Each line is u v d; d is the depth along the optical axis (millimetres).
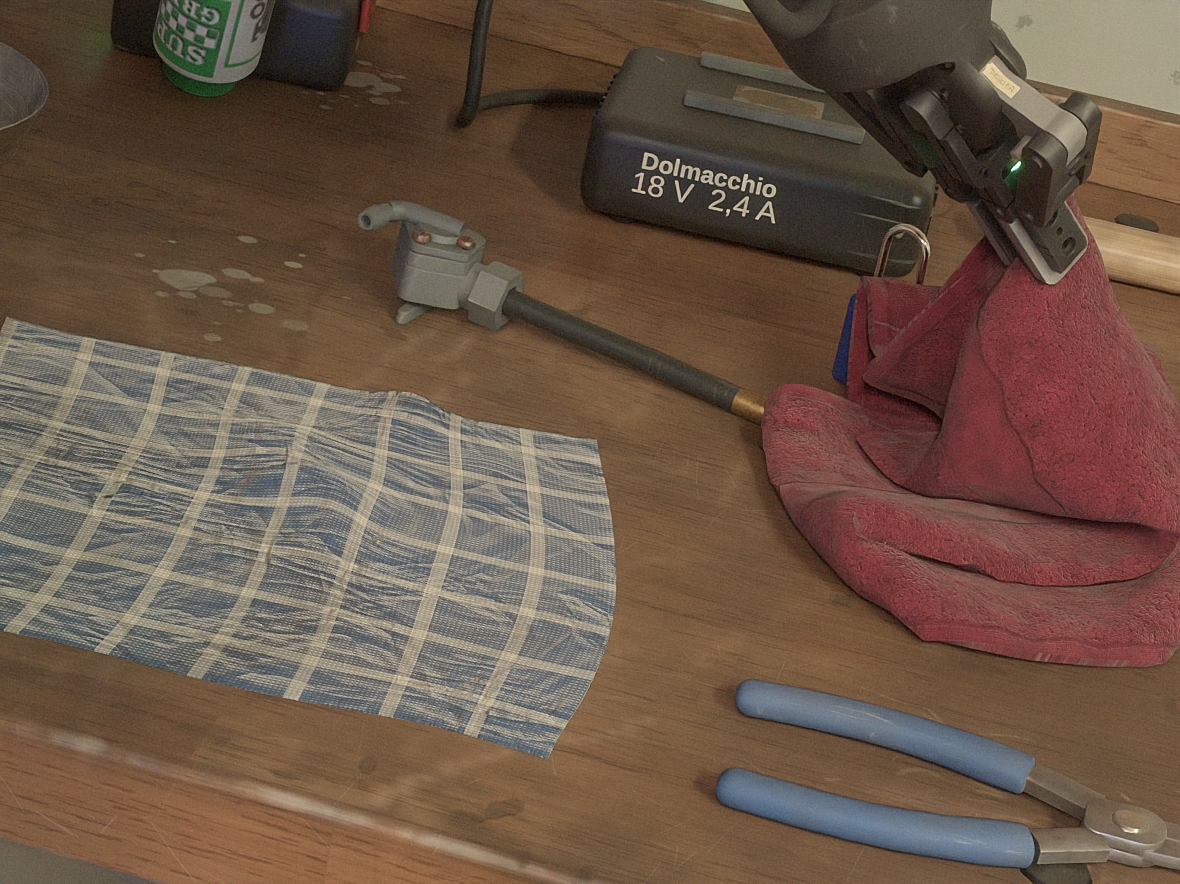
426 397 978
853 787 796
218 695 780
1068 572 921
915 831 764
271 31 1229
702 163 1135
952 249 1210
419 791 754
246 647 804
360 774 757
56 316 983
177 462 898
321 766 757
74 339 967
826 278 1152
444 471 927
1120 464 921
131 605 813
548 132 1251
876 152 1157
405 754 769
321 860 746
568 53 1355
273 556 853
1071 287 935
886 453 974
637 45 1345
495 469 936
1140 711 868
